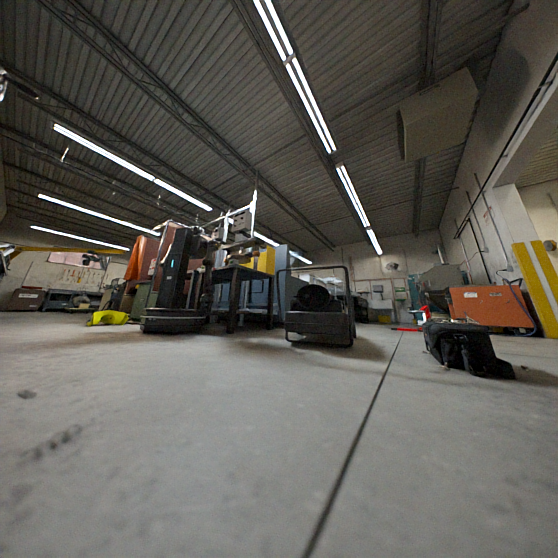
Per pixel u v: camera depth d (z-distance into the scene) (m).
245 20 1.686
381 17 1.823
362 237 6.999
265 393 0.441
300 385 0.496
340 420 0.338
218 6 1.804
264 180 4.082
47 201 5.148
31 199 5.186
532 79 1.657
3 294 5.583
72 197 4.570
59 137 3.223
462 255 4.297
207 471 0.222
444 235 5.539
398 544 0.157
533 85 1.656
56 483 0.202
